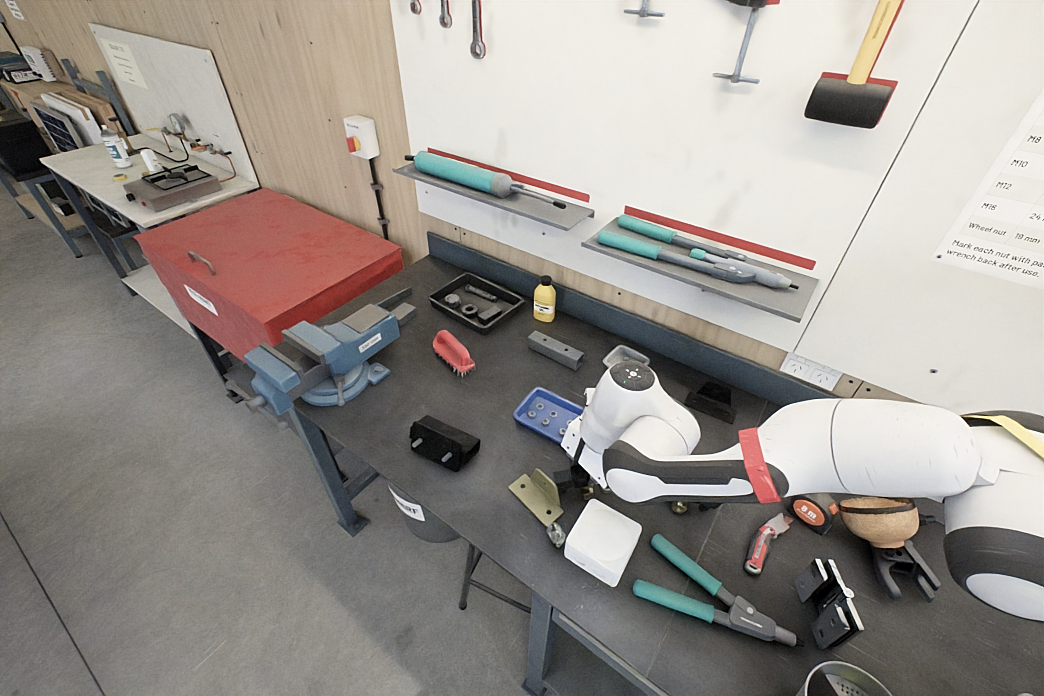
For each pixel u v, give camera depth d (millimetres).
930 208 806
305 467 2118
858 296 945
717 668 778
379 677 1527
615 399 742
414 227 1757
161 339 2769
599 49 992
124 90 2643
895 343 950
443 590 1728
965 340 876
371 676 1529
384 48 1388
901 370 970
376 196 1762
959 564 458
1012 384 868
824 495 932
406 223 1773
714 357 1250
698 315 1187
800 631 820
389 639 1609
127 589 1726
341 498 1780
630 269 1237
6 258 3434
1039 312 792
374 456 1087
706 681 765
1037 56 651
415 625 1641
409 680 1521
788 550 927
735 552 923
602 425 797
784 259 992
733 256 988
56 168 2414
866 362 1003
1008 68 672
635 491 679
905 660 788
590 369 1304
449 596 1713
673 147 1007
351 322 1257
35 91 3043
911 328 919
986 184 748
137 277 3009
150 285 2942
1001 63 674
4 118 3036
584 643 1004
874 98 729
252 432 2263
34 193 3122
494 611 1676
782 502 1004
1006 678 770
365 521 1915
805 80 815
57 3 2622
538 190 1280
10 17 3212
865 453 506
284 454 2170
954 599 860
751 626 800
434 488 1026
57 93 3035
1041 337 808
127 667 1545
